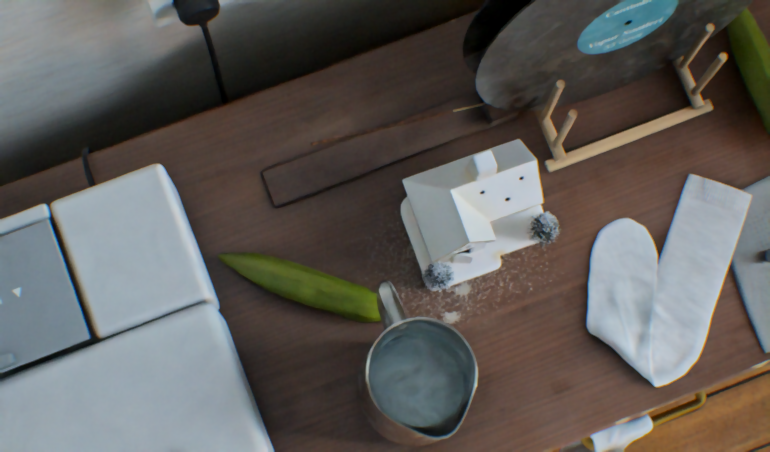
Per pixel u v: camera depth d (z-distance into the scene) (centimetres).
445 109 139.9
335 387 135.3
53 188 138.5
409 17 163.0
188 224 133.8
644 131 139.8
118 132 162.7
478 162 125.6
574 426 134.9
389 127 132.5
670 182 139.7
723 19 135.1
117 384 123.5
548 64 128.9
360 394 127.1
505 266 137.8
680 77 140.3
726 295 137.6
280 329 136.2
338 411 134.8
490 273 137.6
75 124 154.5
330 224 138.3
